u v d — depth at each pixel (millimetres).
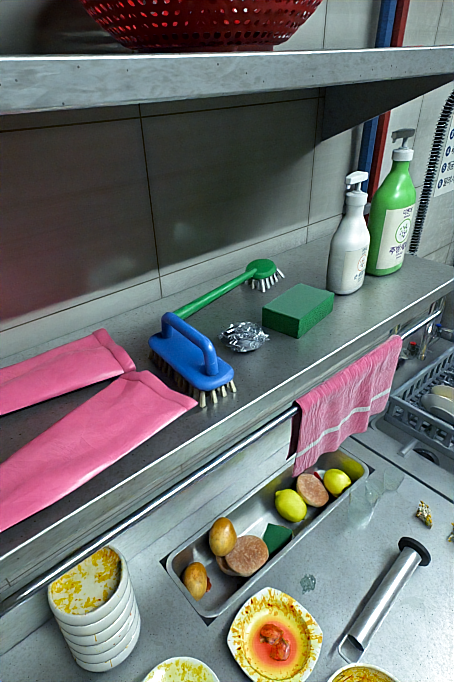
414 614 892
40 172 568
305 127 847
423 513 1078
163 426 484
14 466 442
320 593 930
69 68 259
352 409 779
